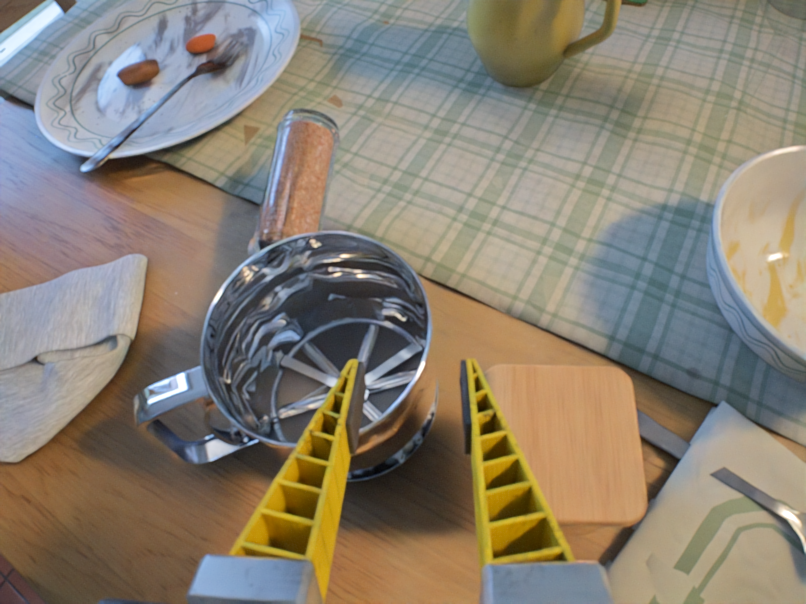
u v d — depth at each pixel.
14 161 0.444
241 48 0.471
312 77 0.447
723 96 0.372
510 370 0.211
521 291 0.316
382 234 0.347
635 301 0.302
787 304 0.286
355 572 0.252
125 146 0.401
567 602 0.094
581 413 0.199
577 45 0.356
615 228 0.333
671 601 0.224
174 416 0.305
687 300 0.301
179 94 0.447
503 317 0.313
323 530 0.120
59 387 0.299
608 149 0.364
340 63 0.447
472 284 0.322
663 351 0.285
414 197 0.364
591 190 0.349
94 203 0.403
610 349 0.291
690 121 0.365
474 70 0.426
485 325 0.312
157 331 0.336
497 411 0.149
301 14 0.495
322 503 0.122
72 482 0.290
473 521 0.258
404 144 0.390
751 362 0.279
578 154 0.367
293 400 0.302
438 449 0.278
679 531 0.238
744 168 0.272
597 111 0.382
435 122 0.400
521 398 0.205
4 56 1.967
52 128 0.424
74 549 0.271
